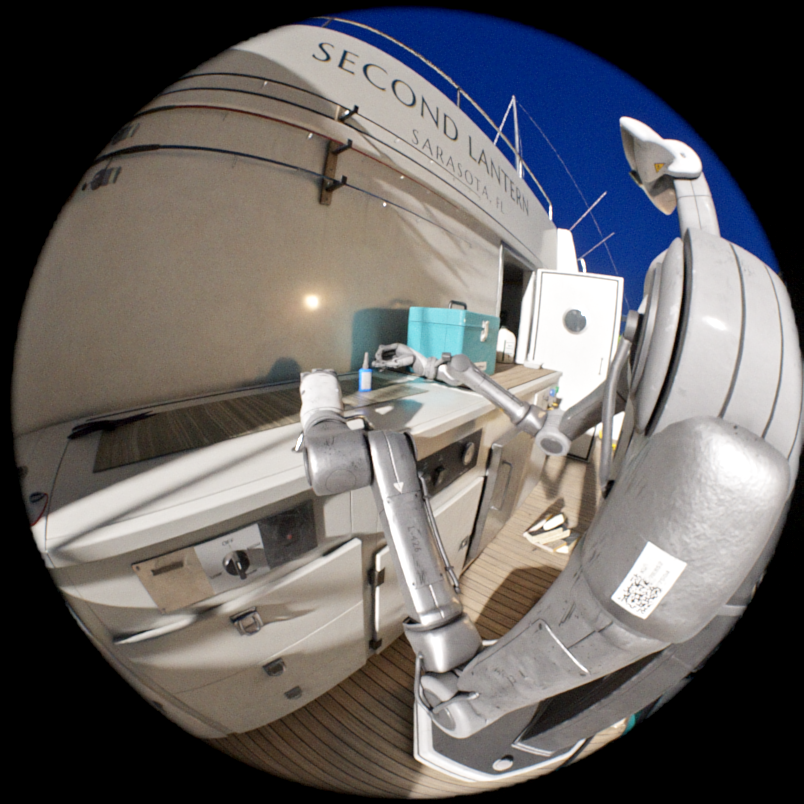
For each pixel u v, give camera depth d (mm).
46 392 309
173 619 251
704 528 51
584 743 264
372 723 521
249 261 723
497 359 1766
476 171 1477
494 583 1182
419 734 402
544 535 1330
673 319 64
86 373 422
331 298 989
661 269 77
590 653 94
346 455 333
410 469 358
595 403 558
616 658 80
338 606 514
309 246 860
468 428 801
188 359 661
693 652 110
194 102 320
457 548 955
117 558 193
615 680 216
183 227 534
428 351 1103
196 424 501
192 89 276
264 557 372
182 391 666
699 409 59
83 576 139
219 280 671
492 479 1000
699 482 55
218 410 592
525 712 407
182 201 499
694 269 53
